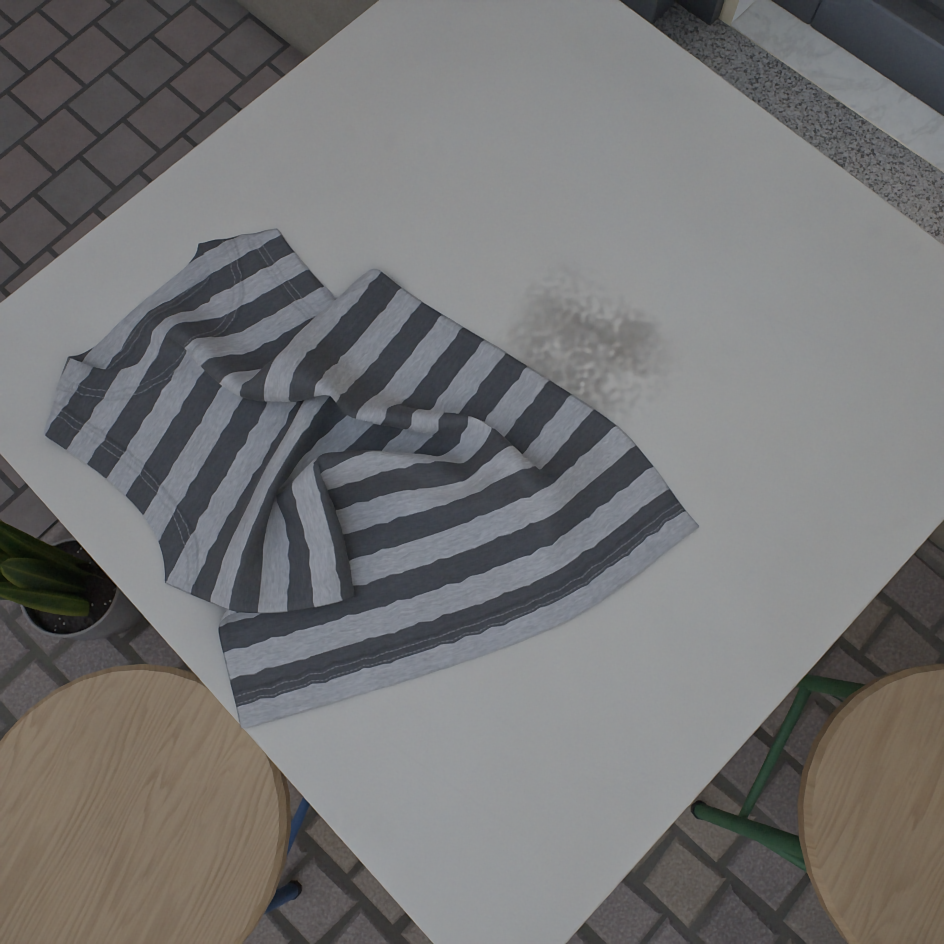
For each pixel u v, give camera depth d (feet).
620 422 1.837
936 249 1.931
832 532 1.761
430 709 1.685
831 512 1.773
